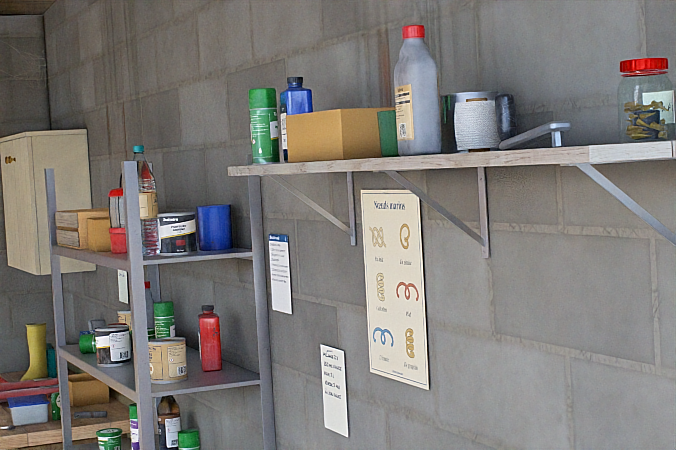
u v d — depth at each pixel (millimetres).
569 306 2213
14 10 6440
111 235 3893
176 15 4279
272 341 3630
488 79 2413
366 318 3014
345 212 3084
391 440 2932
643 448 2045
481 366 2517
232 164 3847
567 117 2178
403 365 2831
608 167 2079
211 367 3828
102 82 5344
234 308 3928
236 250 3714
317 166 2524
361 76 2943
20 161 5781
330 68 3106
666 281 1961
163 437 4355
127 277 5181
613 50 2044
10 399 5084
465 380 2582
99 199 5553
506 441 2447
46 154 5615
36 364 5933
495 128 2157
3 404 5453
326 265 3219
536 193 2286
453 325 2613
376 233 2916
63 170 5645
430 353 2718
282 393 3584
